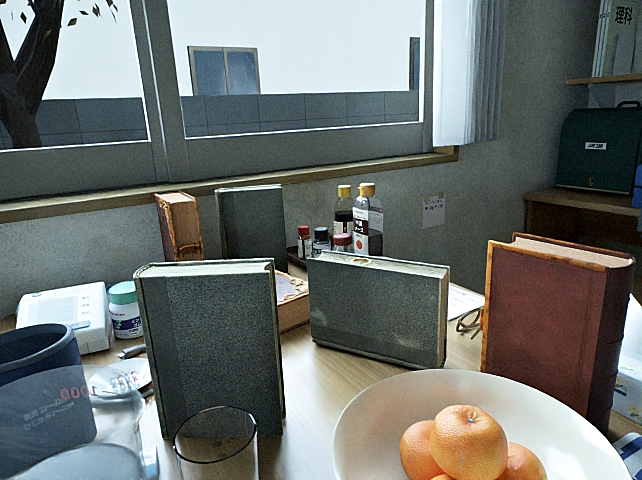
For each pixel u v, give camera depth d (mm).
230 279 444
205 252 1066
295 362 642
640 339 522
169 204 836
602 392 442
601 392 442
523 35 1476
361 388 574
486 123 1306
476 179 1514
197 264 483
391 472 416
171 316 456
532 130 1613
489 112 1320
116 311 720
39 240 881
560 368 461
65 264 914
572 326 442
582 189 1667
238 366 472
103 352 697
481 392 470
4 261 858
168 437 502
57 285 915
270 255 987
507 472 363
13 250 862
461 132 1248
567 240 1841
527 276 470
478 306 781
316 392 571
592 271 415
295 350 674
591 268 415
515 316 492
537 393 439
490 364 533
